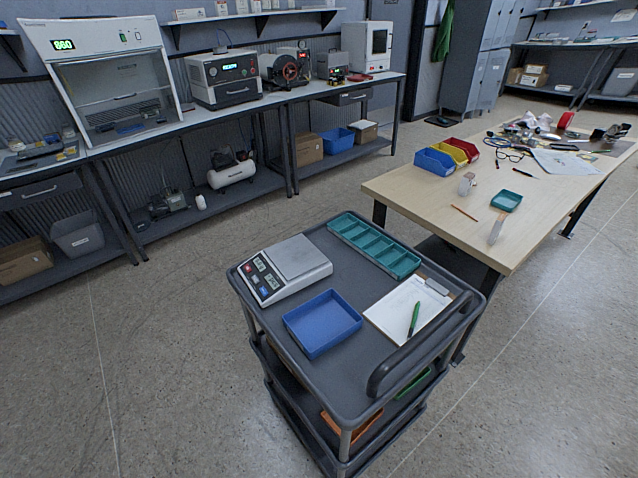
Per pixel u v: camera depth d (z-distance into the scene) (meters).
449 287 0.808
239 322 1.781
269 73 2.303
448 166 1.536
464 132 3.975
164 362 1.584
